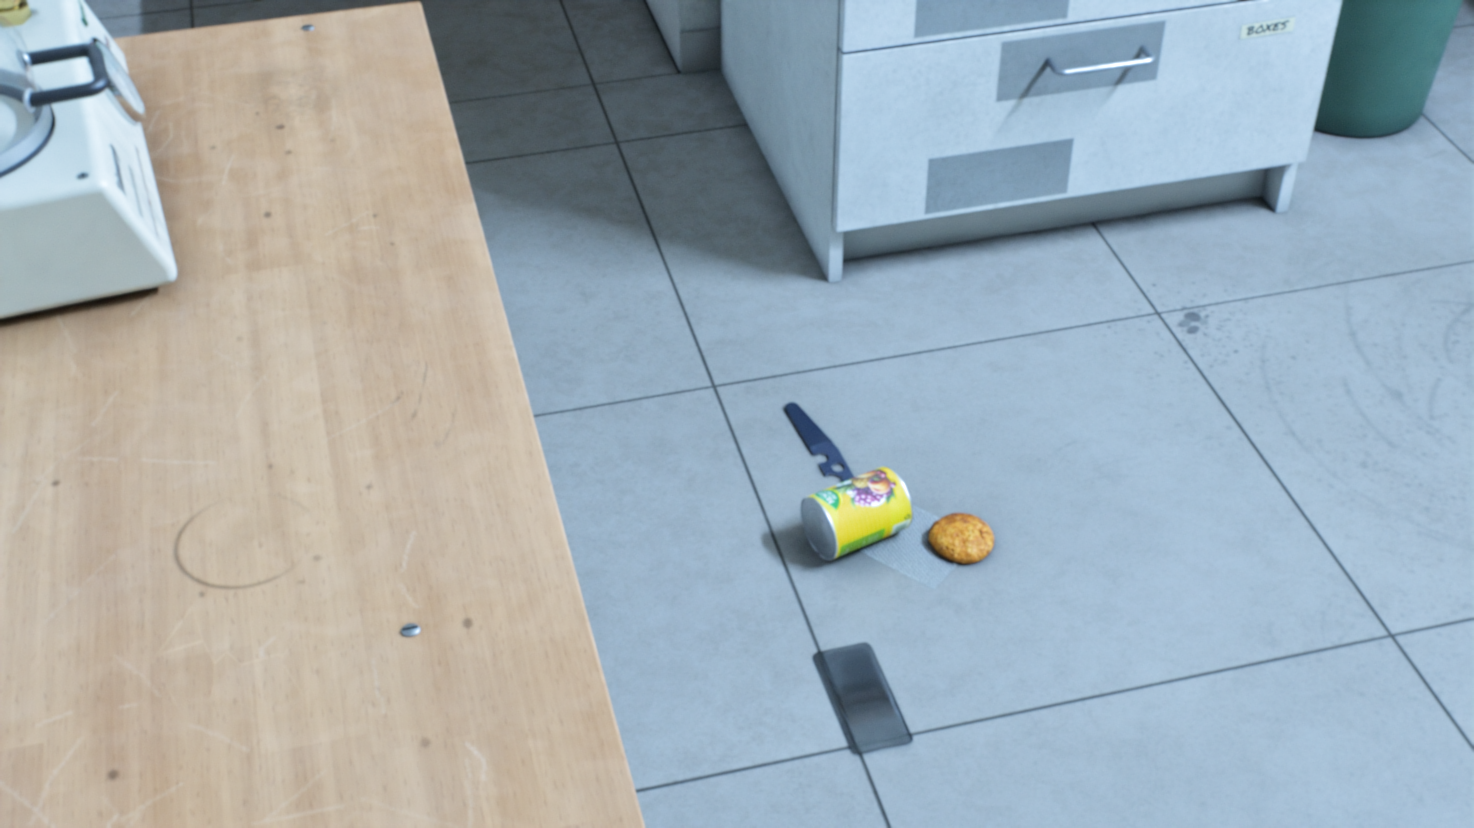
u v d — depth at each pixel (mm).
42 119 953
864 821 1809
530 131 2797
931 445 2239
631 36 3023
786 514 2146
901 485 2078
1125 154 2461
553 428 2265
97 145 959
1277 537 2114
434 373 930
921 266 2525
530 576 820
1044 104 2377
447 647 787
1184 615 2020
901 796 1832
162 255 967
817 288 2486
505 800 725
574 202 2649
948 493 2173
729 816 1814
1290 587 2053
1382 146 2758
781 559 2091
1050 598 2041
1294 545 2104
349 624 798
